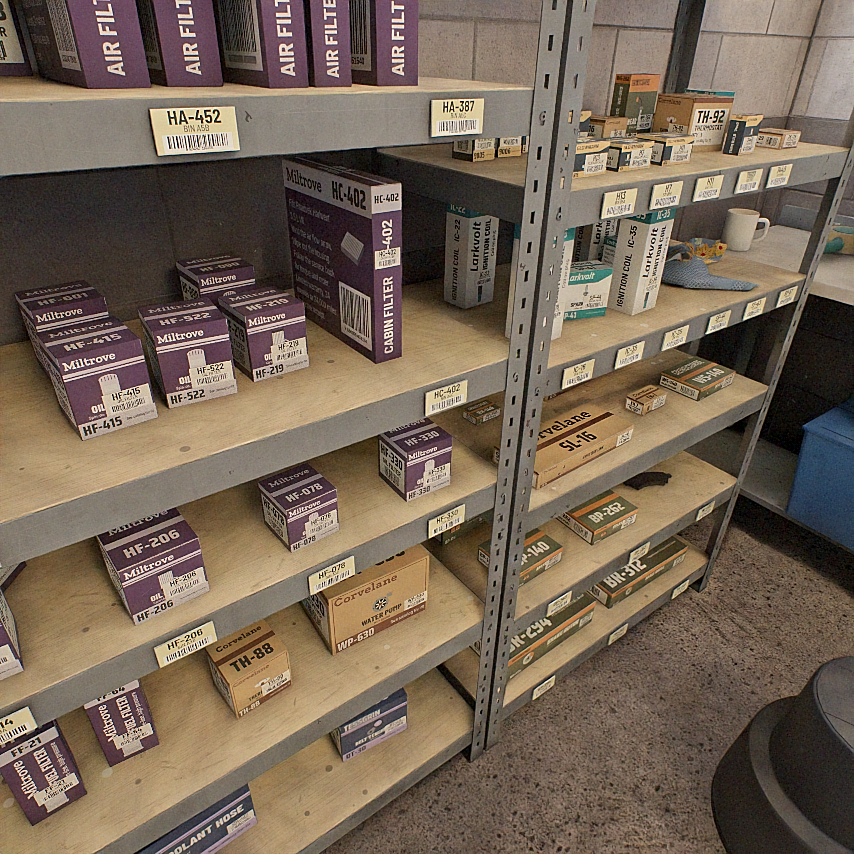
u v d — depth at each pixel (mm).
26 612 763
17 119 455
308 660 1094
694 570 1786
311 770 1272
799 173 1163
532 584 1342
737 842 1232
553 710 1532
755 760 1226
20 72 697
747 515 2194
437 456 956
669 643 1712
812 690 1138
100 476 635
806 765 1122
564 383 994
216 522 913
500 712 1396
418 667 1112
